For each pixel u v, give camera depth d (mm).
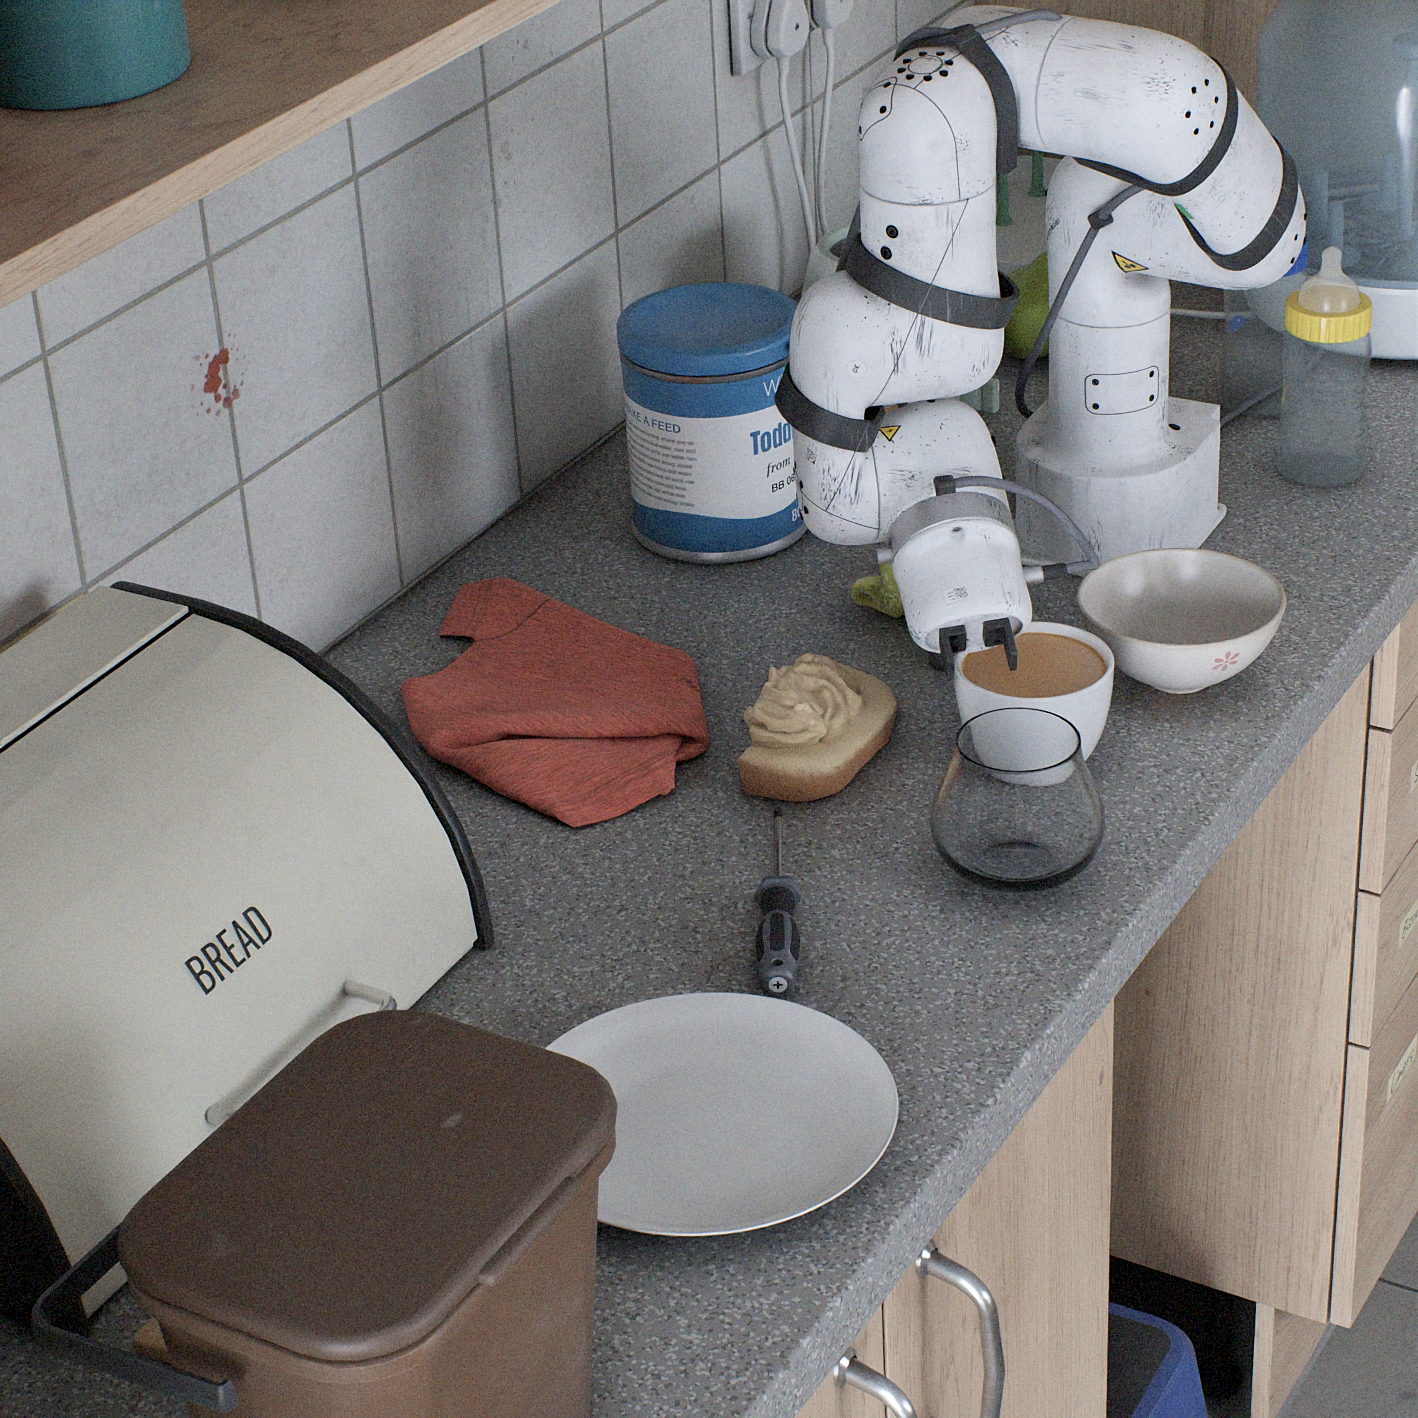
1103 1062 1833
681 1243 1514
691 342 2067
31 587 1774
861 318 1799
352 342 1997
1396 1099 2500
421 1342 1216
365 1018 1382
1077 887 1764
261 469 1943
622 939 1742
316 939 1615
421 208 2032
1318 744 2278
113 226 1312
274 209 1895
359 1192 1277
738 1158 1559
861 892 1771
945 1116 1590
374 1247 1246
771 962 1678
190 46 1488
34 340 1729
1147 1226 2591
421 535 2117
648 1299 1480
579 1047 1630
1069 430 2062
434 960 1698
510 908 1775
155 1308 1246
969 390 1841
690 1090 1610
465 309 2103
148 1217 1269
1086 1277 1894
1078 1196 1847
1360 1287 2532
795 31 2344
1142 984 2470
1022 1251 1780
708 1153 1564
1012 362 2391
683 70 2289
